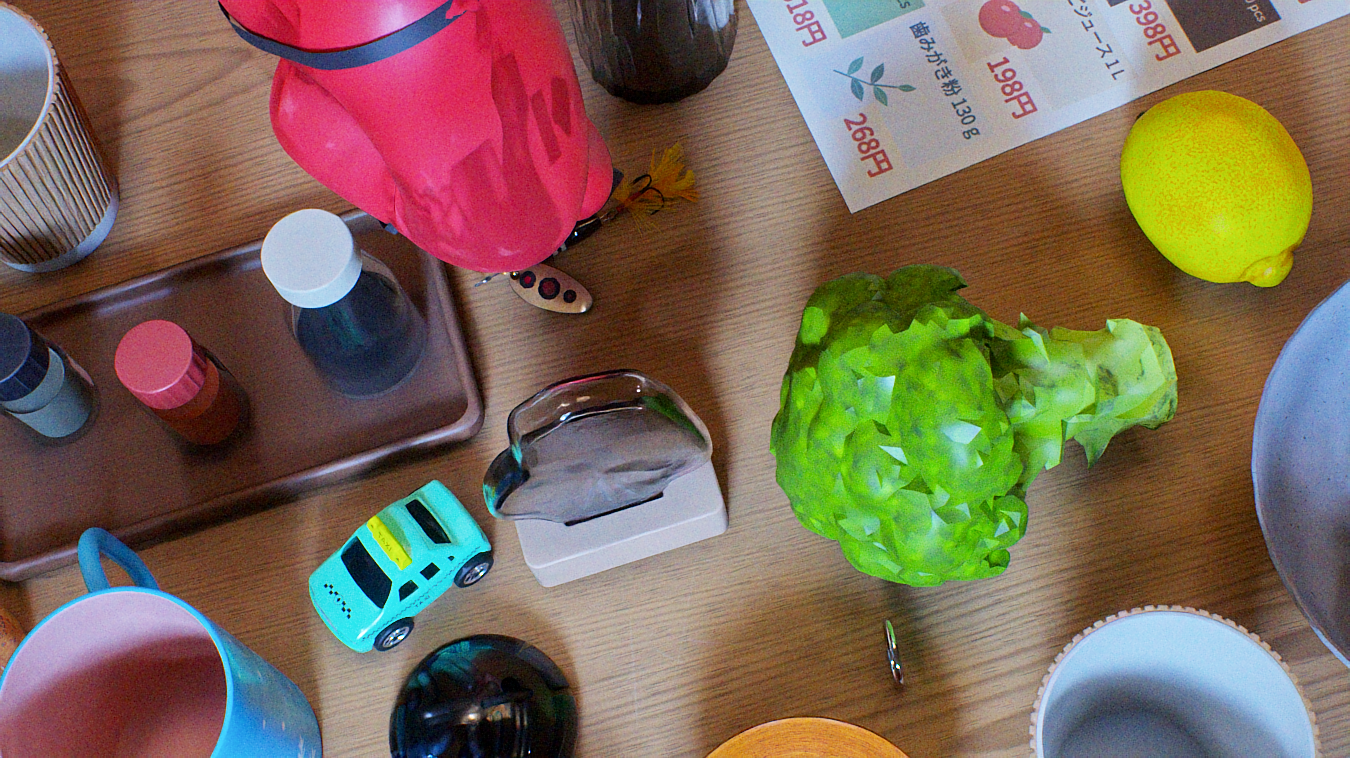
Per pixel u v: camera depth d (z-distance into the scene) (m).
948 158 0.871
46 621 0.703
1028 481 0.746
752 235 0.867
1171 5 0.889
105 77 0.939
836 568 0.803
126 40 0.946
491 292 0.871
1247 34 0.879
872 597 0.796
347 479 0.843
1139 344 0.766
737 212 0.873
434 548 0.781
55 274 0.899
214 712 0.802
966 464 0.678
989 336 0.699
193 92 0.930
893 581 0.773
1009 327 0.751
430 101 0.569
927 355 0.684
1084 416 0.752
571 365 0.852
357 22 0.549
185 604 0.699
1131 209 0.820
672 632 0.800
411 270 0.873
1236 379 0.816
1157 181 0.793
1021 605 0.788
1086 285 0.840
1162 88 0.874
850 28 0.903
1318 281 0.829
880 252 0.857
